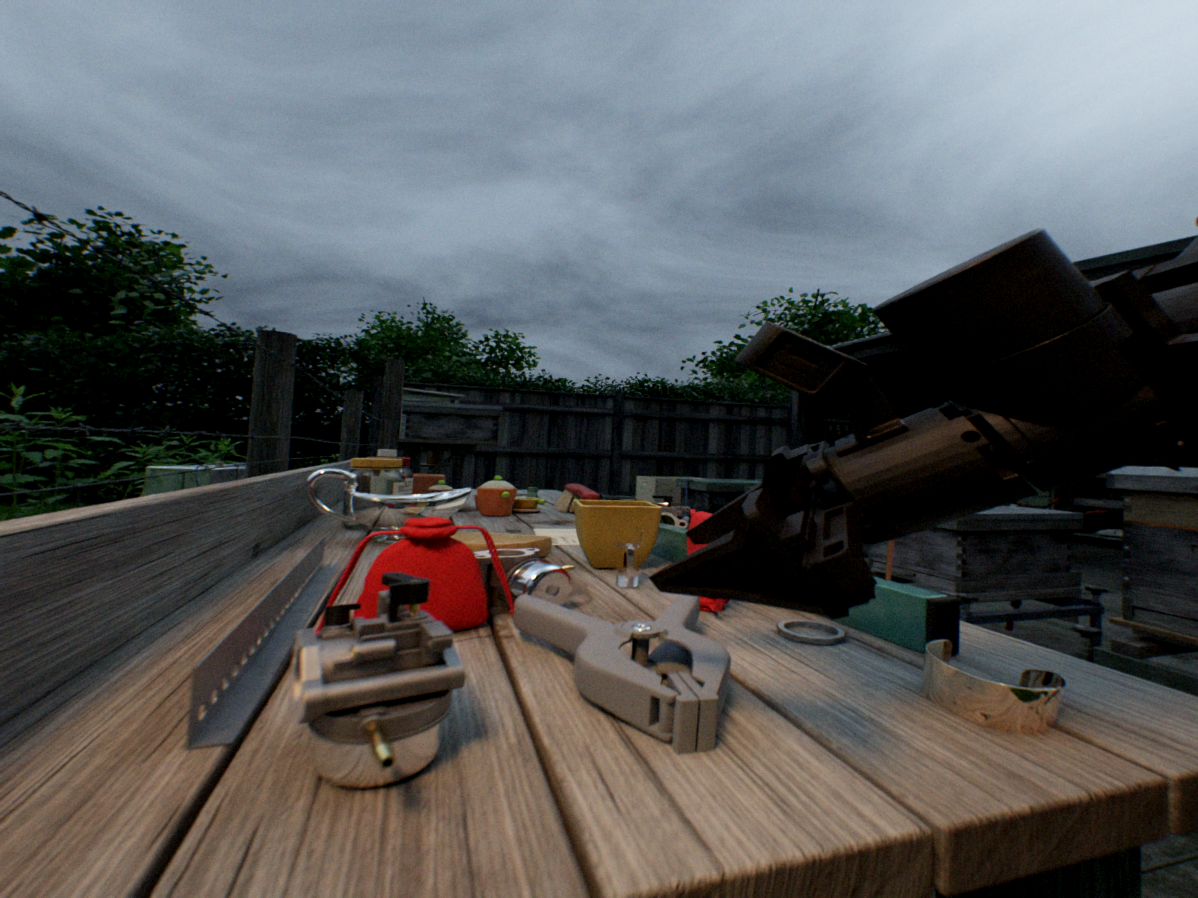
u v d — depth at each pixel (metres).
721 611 0.456
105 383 6.093
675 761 0.231
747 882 0.171
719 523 0.316
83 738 0.234
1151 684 0.329
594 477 6.029
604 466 6.067
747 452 6.587
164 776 0.210
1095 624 1.959
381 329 27.361
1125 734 0.266
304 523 0.858
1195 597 1.305
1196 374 0.205
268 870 0.165
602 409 6.053
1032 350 0.189
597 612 0.442
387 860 0.171
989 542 1.909
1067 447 0.197
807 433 6.595
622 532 0.594
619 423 6.066
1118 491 5.584
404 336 24.485
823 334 13.051
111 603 0.323
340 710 0.208
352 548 0.683
